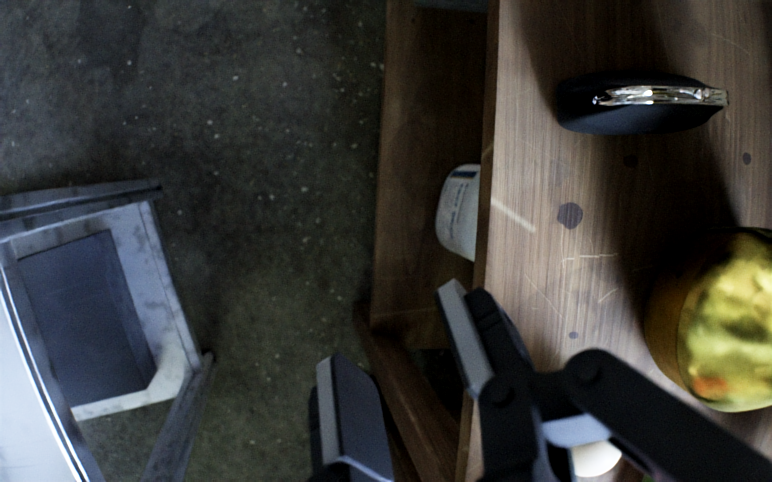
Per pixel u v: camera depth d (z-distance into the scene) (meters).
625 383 0.097
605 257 0.331
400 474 0.838
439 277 0.974
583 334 0.334
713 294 0.273
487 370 0.120
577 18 0.311
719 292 0.271
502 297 0.320
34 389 0.393
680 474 0.078
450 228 0.863
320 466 0.134
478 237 0.329
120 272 0.935
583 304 0.331
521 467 0.094
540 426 0.105
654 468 0.087
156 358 0.984
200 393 0.935
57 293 0.841
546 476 0.096
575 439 0.111
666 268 0.322
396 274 0.959
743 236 0.288
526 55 0.307
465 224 0.806
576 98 0.289
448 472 0.502
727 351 0.261
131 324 0.916
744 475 0.070
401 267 0.959
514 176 0.313
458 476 0.343
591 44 0.314
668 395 0.089
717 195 0.344
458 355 0.128
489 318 0.135
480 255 0.324
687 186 0.338
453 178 0.908
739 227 0.304
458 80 0.942
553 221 0.321
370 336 0.945
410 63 0.923
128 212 0.946
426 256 0.965
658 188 0.333
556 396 0.109
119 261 0.945
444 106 0.942
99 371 0.868
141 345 0.935
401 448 0.882
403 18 0.912
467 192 0.817
